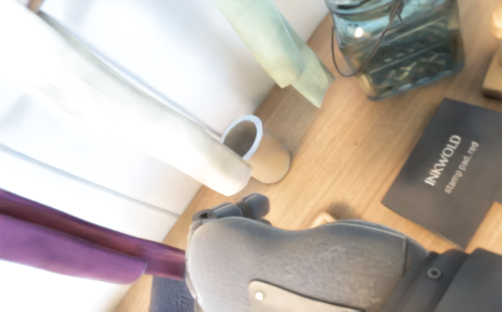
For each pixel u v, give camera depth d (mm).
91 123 172
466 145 201
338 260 78
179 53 319
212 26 325
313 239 86
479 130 198
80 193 326
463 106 213
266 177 314
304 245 86
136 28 282
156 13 286
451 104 220
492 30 176
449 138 211
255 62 378
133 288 421
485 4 246
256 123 287
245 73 378
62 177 306
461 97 232
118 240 248
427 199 205
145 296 394
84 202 334
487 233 182
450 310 53
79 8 246
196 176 235
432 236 206
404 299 63
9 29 125
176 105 349
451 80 244
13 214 188
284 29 219
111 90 167
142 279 415
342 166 283
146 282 406
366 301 73
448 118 218
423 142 224
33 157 282
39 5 135
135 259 241
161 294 363
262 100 413
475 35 243
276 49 217
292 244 89
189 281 119
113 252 225
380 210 241
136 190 367
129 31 280
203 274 105
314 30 406
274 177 316
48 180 299
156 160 364
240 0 185
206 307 114
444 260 67
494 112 195
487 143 191
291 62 230
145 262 248
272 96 399
